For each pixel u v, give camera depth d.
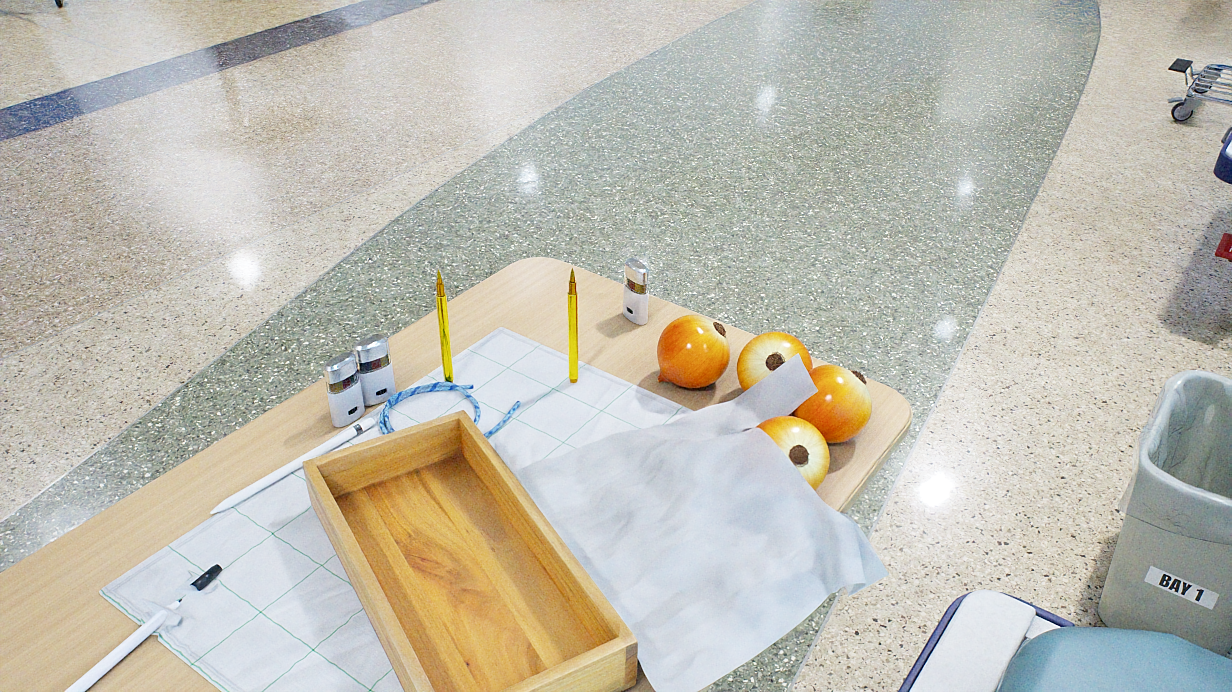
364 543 0.864
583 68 4.412
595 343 1.136
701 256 3.081
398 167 3.562
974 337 2.743
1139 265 3.078
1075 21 5.080
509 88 4.203
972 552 2.092
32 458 2.284
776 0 5.296
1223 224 3.307
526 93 4.160
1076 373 2.614
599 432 1.007
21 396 2.467
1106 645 1.073
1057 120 4.012
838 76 4.381
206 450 0.977
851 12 5.144
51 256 3.019
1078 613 1.965
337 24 4.856
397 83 4.229
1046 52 4.684
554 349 1.125
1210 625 1.793
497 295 1.215
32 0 5.092
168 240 3.110
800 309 2.845
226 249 3.070
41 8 4.988
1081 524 2.164
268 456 0.971
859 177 3.555
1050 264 3.074
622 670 0.741
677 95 4.168
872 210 3.349
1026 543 2.116
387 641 0.750
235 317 2.766
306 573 0.850
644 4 5.201
